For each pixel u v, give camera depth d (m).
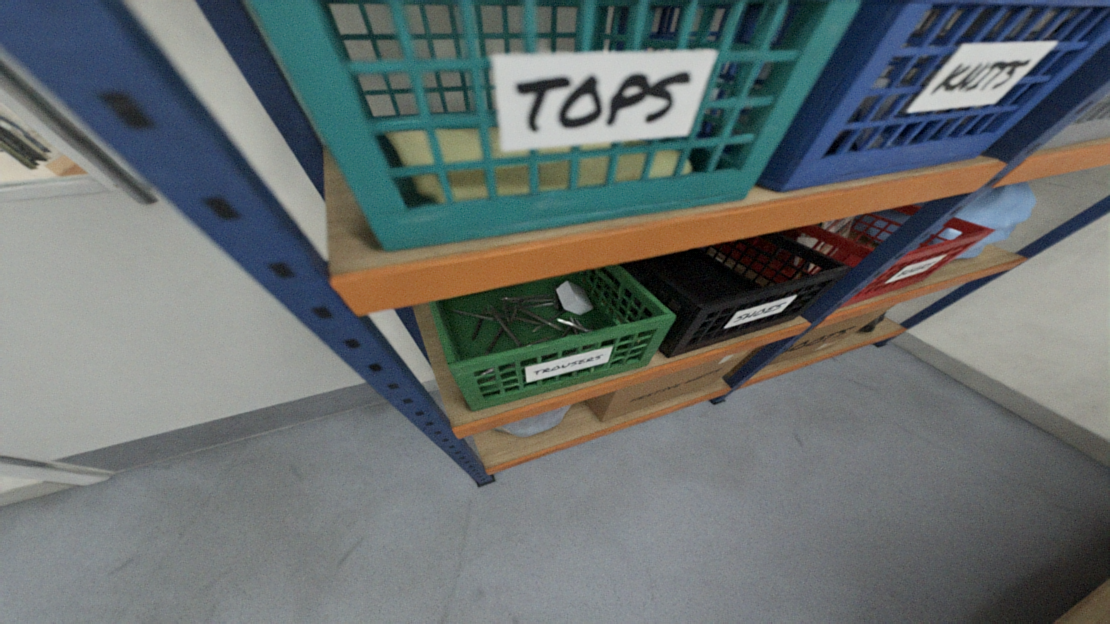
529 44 0.193
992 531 0.951
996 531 0.951
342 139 0.201
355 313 0.282
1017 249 1.089
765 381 1.337
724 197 0.345
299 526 0.952
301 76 0.173
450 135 0.463
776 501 1.007
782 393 1.295
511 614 0.814
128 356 0.724
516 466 1.081
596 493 1.021
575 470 1.073
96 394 0.778
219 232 0.196
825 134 0.322
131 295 0.620
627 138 0.256
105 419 0.852
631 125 0.248
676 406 1.086
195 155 0.164
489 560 0.895
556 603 0.830
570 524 0.959
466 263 0.277
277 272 0.229
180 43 0.398
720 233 0.365
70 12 0.120
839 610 0.823
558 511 0.984
